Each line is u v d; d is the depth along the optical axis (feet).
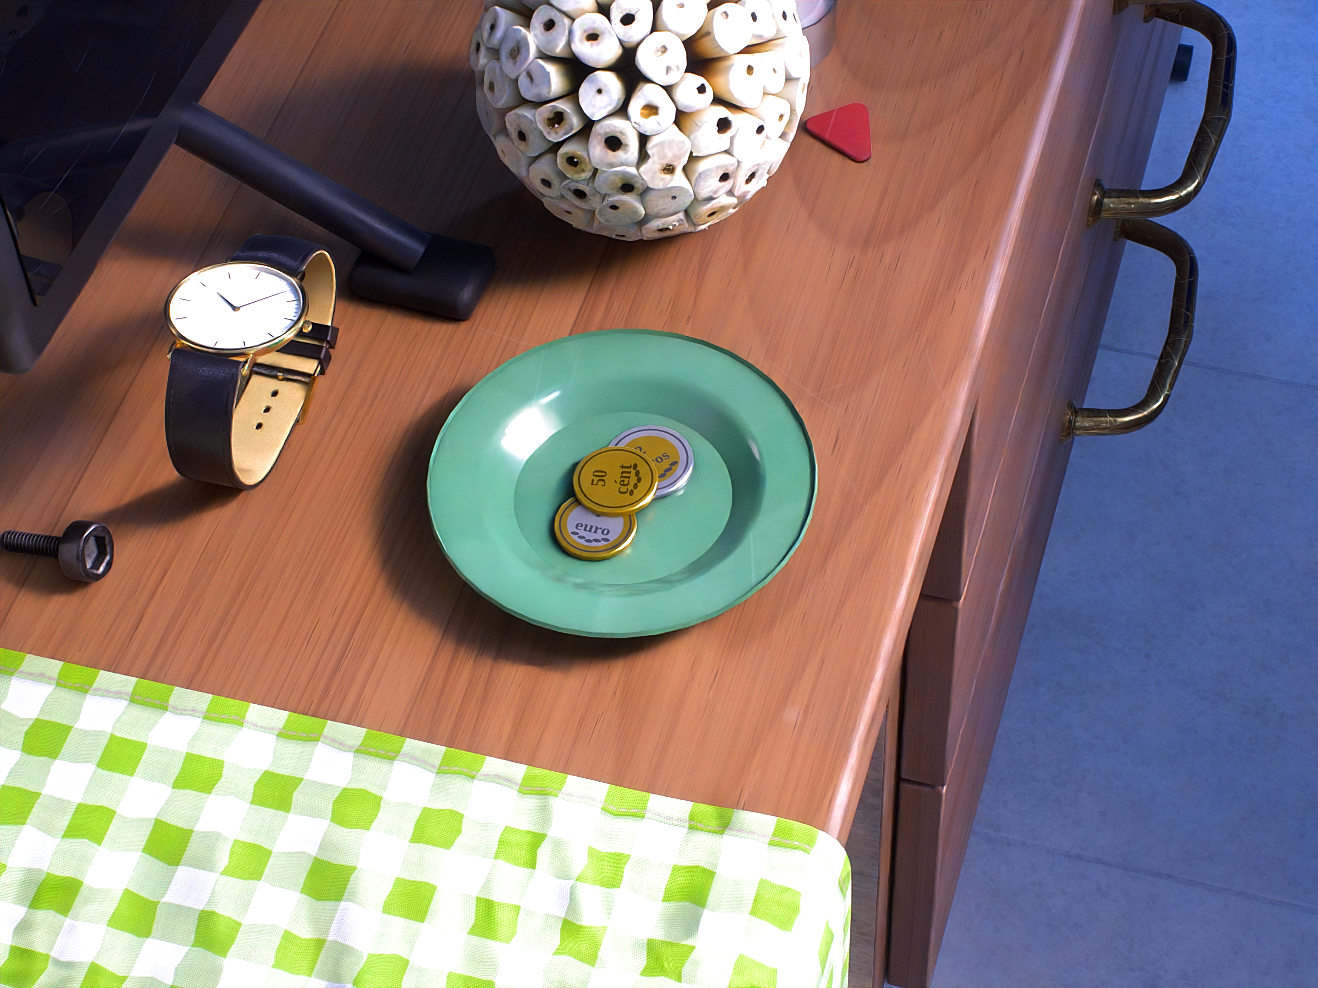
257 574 2.508
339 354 2.671
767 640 2.440
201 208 2.803
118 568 2.519
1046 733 4.542
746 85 2.530
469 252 2.700
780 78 2.562
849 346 2.652
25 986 2.251
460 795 2.347
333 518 2.545
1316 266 5.164
